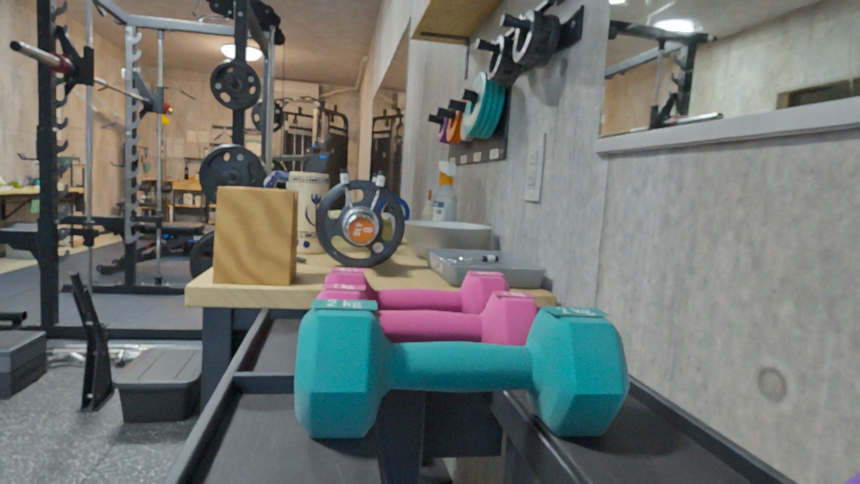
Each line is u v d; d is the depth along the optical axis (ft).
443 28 4.585
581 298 2.449
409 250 4.093
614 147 2.154
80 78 8.964
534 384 1.077
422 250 3.550
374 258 3.058
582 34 2.561
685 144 1.735
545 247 2.890
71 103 20.678
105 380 6.990
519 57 2.730
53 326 9.319
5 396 6.875
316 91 29.980
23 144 17.634
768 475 0.917
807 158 1.307
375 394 0.964
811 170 1.295
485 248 4.020
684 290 1.740
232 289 2.337
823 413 1.235
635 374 1.994
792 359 1.324
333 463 0.924
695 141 1.671
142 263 17.390
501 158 3.667
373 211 3.026
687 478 0.950
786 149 1.370
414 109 8.111
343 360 0.943
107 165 24.189
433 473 4.528
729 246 1.551
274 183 3.502
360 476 0.888
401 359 1.040
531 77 3.217
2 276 14.080
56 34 8.985
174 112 29.460
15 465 5.363
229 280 2.384
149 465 5.520
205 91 29.625
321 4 16.927
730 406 1.520
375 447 0.990
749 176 1.488
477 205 4.299
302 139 29.274
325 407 0.941
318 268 2.975
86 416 6.511
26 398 6.900
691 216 1.722
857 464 1.151
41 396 6.988
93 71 9.042
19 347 7.033
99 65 22.933
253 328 1.579
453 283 2.656
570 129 2.646
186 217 30.205
